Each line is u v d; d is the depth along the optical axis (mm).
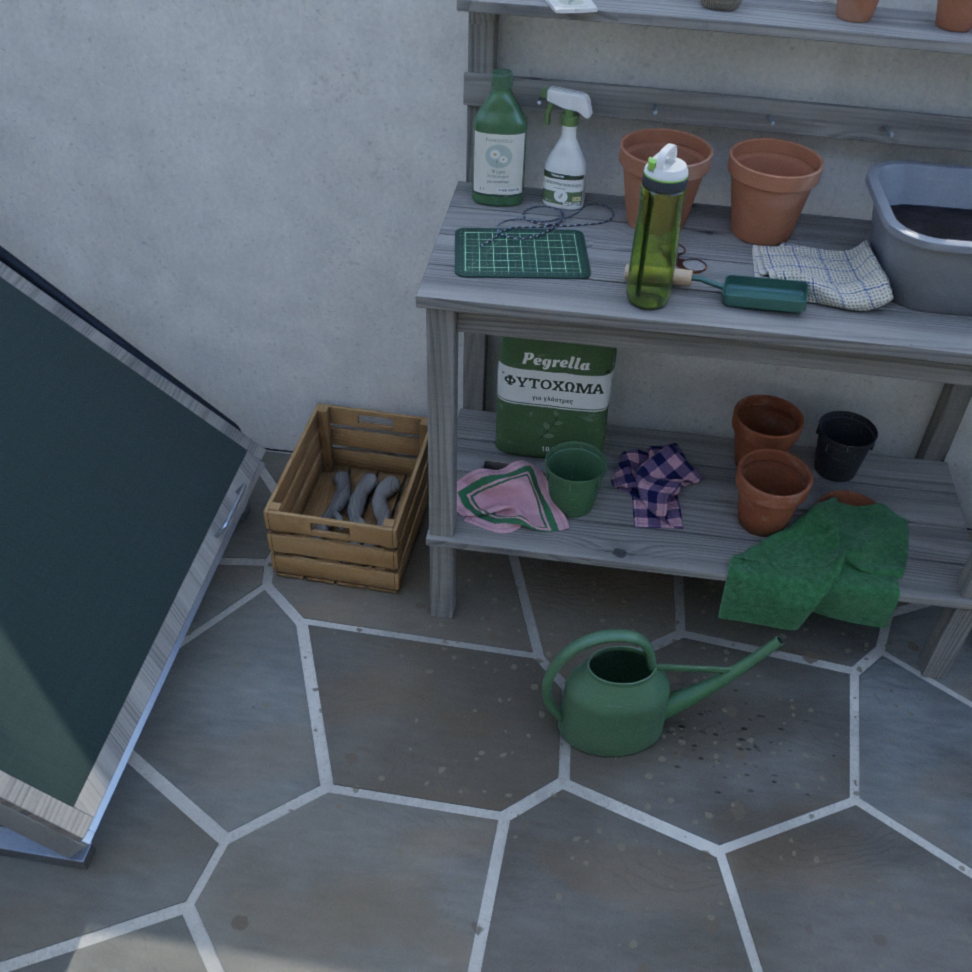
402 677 2155
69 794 1681
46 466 1975
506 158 1894
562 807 1938
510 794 1955
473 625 2269
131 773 1960
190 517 2155
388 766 1992
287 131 2096
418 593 2334
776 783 1992
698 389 2386
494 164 1903
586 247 1859
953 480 2461
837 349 1670
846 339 1658
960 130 1830
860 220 1975
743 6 1741
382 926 1755
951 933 1771
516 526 2129
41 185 2257
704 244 1880
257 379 2546
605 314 1689
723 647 2246
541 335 1776
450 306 1717
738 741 2062
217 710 2077
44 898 1766
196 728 2043
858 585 2032
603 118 1989
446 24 1909
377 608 2296
